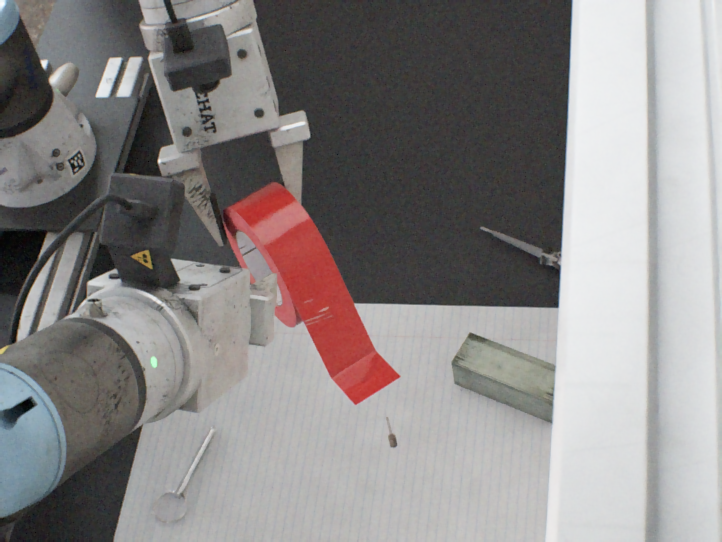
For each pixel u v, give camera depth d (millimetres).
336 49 1425
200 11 762
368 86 1382
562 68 1357
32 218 1274
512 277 1202
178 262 705
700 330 204
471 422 1116
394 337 1181
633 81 227
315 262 806
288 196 814
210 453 1135
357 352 828
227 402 1164
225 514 1096
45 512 1122
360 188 1296
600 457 183
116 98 1361
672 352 203
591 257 205
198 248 1279
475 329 1173
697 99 234
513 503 1063
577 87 228
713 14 234
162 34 767
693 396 197
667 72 239
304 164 1327
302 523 1080
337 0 1475
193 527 1093
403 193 1284
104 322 597
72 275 1235
